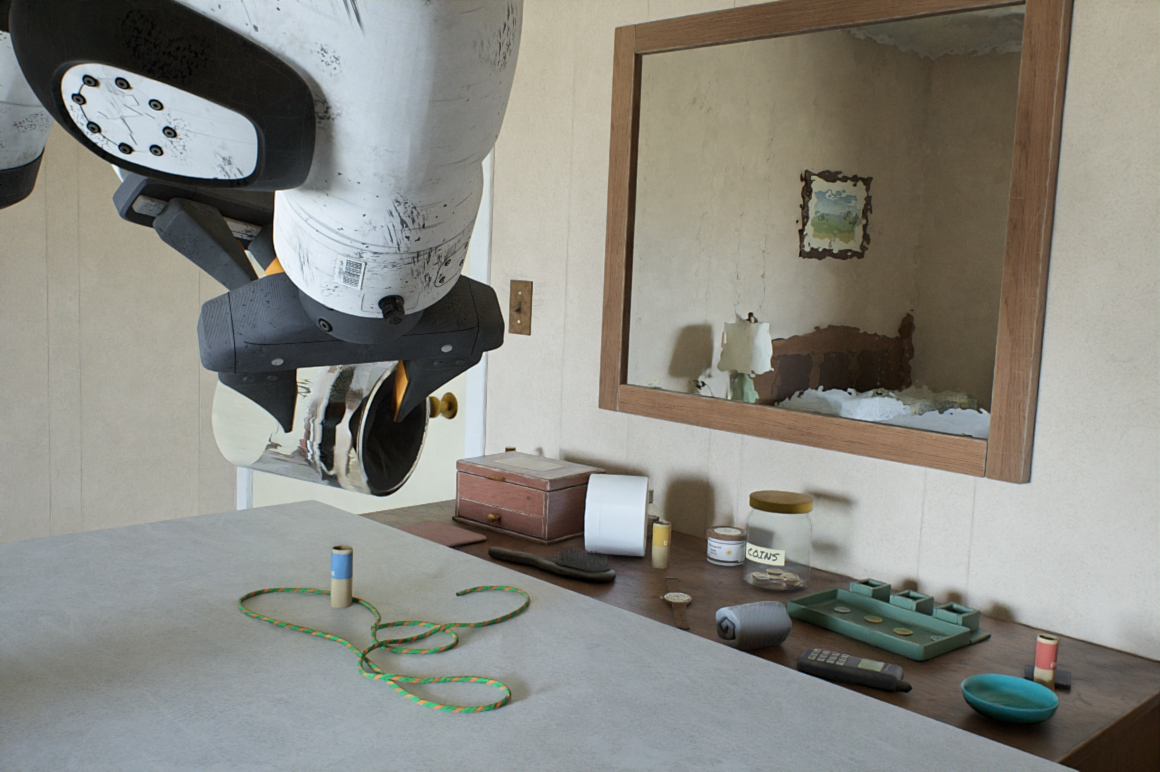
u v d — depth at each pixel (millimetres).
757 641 1406
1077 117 1491
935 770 974
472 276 2418
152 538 1618
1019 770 981
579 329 2203
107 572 1446
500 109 424
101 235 2921
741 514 1936
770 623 1411
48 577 1414
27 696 1050
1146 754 1372
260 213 742
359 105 392
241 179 411
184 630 1244
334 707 1054
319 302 513
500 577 1496
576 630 1298
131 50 369
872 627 1515
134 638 1213
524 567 1747
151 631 1236
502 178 2348
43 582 1393
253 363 540
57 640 1197
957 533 1647
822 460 1810
